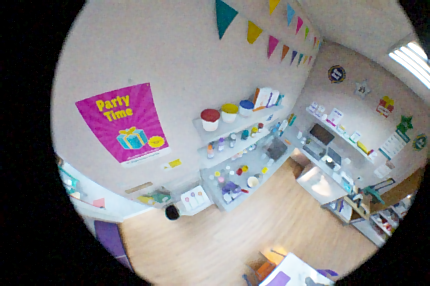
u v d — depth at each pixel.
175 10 0.268
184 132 0.697
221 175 1.189
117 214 0.569
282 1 0.514
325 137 1.741
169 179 0.864
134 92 0.340
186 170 0.981
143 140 0.484
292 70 1.248
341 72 1.337
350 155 1.447
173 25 0.306
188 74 0.496
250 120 0.812
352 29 0.583
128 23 0.178
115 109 0.295
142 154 0.516
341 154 1.608
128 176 0.484
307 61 1.434
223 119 0.726
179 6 0.266
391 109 0.730
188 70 0.483
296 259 0.503
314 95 1.884
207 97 0.669
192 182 1.245
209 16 0.372
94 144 0.237
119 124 0.335
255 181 1.129
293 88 1.645
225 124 0.717
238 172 1.204
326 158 1.568
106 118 0.269
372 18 0.258
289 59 1.047
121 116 0.331
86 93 0.157
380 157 0.917
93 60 0.139
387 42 0.312
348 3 0.310
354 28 0.543
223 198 0.943
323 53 1.490
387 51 0.376
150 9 0.203
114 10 0.108
